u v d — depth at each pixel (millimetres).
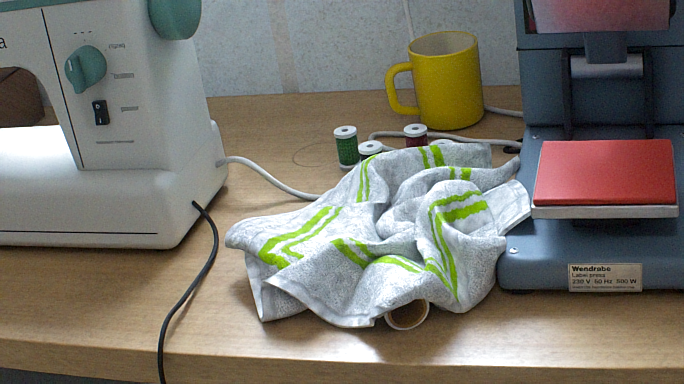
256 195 1008
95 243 917
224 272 875
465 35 1105
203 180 961
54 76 866
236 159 982
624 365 691
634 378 691
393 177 931
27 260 935
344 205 934
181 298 813
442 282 750
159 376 767
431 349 737
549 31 815
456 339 745
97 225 904
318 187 1008
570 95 922
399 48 1216
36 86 1291
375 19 1203
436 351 734
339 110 1191
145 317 820
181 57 913
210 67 1280
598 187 763
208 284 859
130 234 901
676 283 746
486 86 1206
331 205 946
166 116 882
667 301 755
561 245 776
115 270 899
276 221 870
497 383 717
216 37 1257
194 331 793
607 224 789
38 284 889
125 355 782
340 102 1214
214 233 922
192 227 960
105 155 898
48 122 1290
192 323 804
